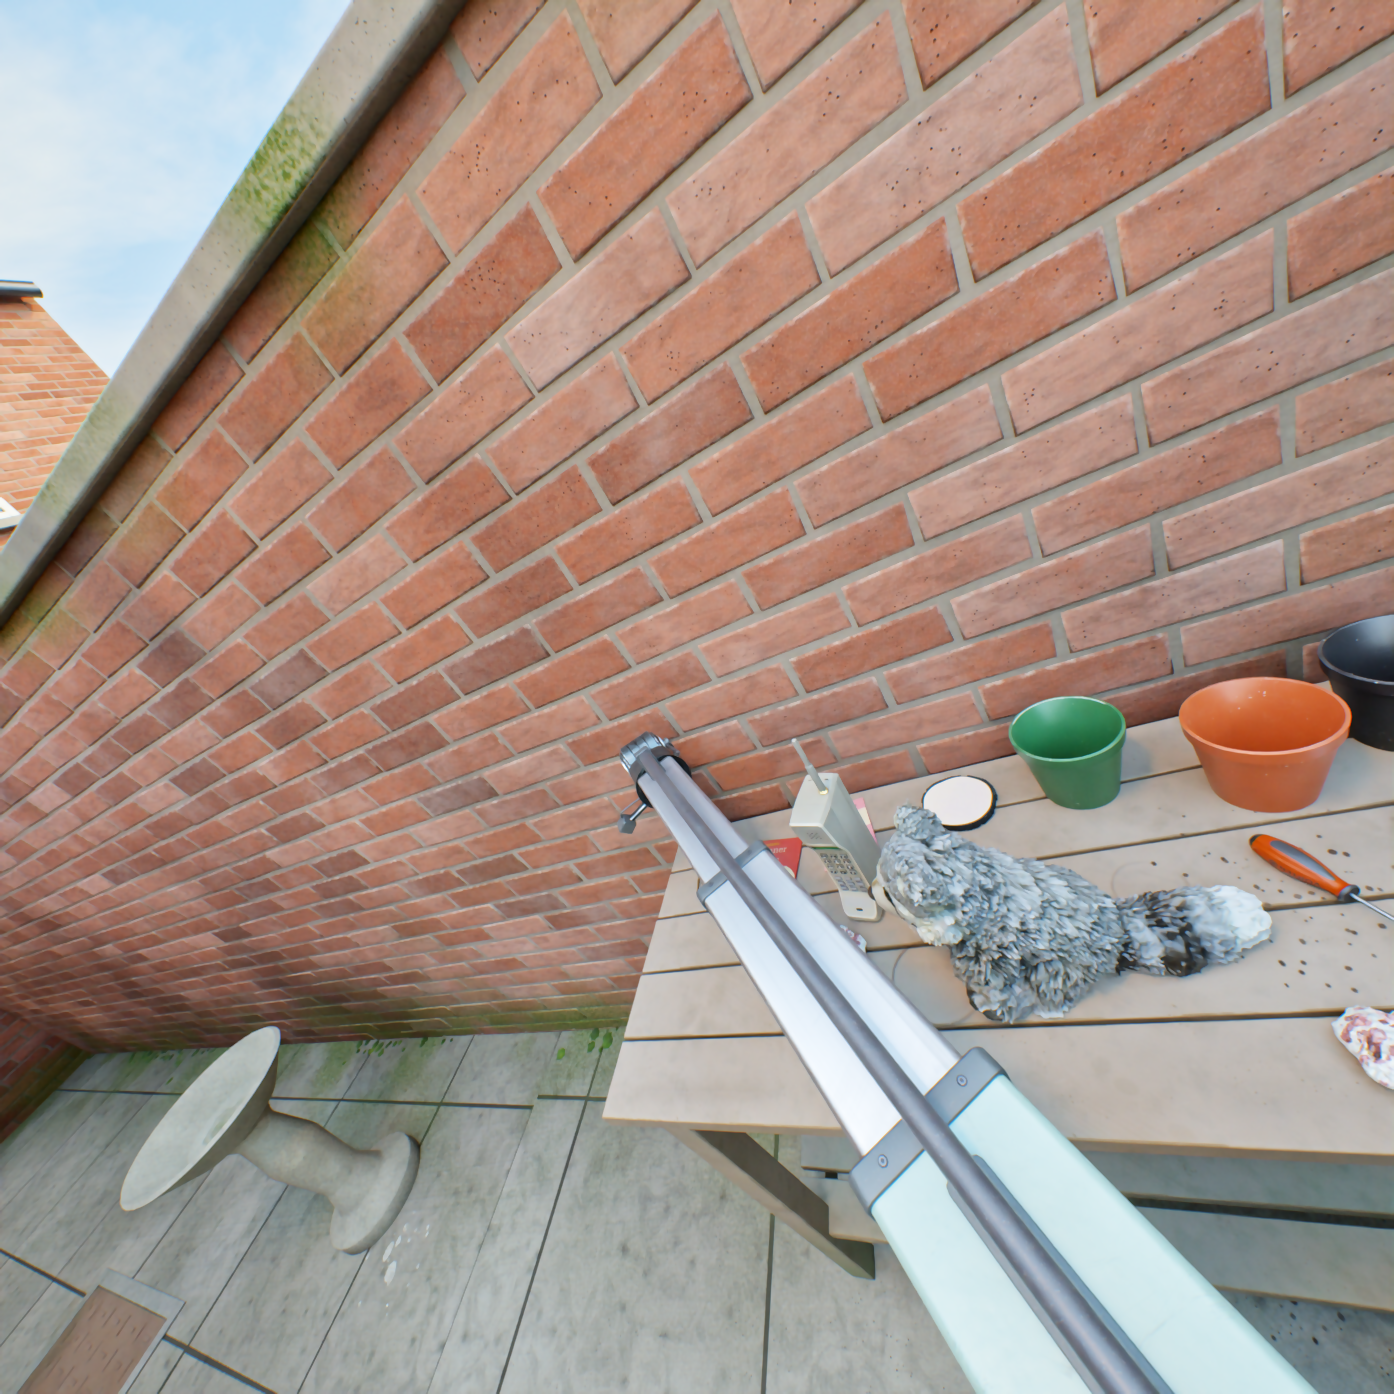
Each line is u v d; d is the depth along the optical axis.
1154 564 0.600
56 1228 2.284
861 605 0.695
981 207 0.464
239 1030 2.536
